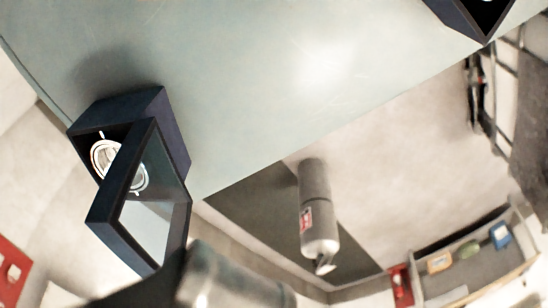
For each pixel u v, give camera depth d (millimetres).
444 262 2114
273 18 190
